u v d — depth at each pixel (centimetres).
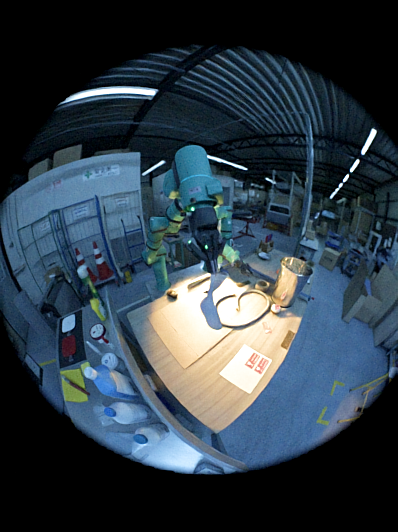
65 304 72.8
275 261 141.0
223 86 78.4
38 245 84.9
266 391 71.6
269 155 461.5
